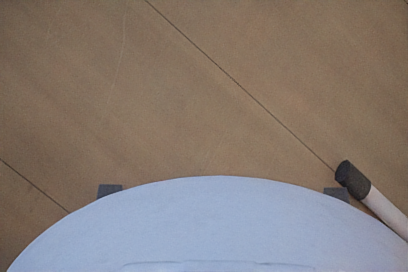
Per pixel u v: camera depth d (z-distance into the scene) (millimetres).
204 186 170
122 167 1171
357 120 1322
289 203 166
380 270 158
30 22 1116
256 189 169
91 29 1149
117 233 161
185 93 1206
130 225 162
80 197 1148
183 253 153
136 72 1176
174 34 1197
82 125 1147
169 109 1197
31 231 1122
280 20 1264
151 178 1188
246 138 1246
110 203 171
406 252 170
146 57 1181
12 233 1112
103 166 1160
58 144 1134
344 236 162
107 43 1158
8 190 1109
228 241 155
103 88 1158
